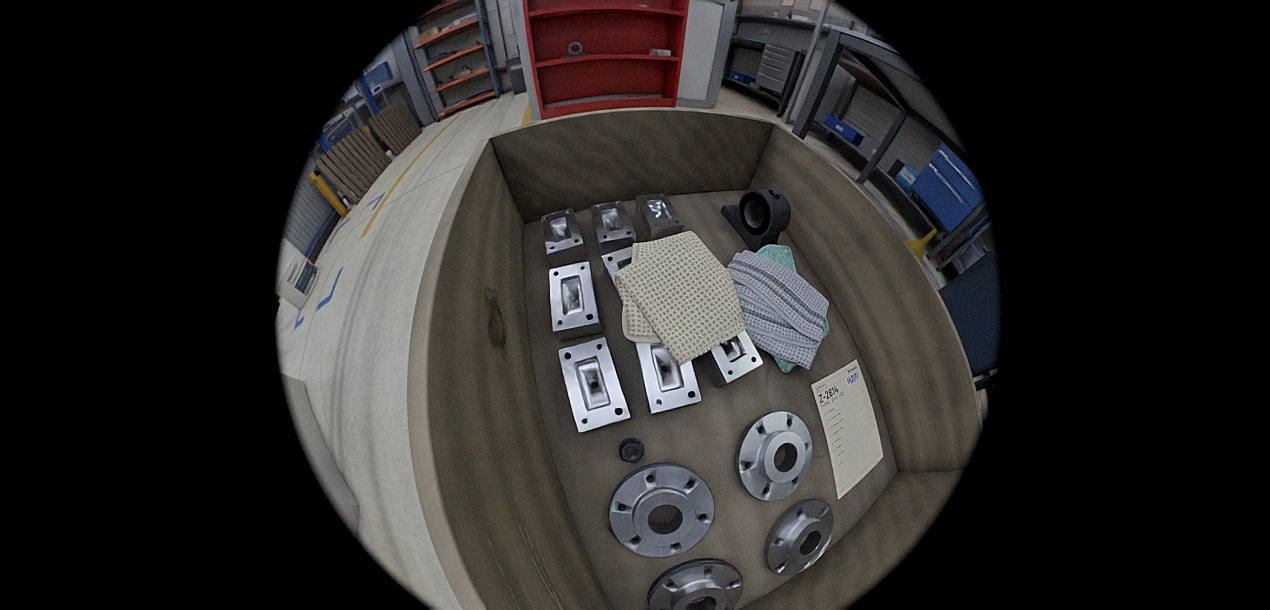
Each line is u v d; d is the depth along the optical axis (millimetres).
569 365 253
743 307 307
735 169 441
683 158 390
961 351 107
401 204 730
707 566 159
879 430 237
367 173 888
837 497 194
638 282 280
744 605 123
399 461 277
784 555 155
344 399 299
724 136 357
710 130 341
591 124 284
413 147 1270
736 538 185
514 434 169
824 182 296
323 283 487
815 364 300
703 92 1255
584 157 334
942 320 140
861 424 246
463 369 130
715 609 113
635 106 1145
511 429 168
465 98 1765
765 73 1490
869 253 255
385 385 355
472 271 175
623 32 751
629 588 150
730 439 252
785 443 236
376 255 564
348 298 461
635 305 277
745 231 400
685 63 1021
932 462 120
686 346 256
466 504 75
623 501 203
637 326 269
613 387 245
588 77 990
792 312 290
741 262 352
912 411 187
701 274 287
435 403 90
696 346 259
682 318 274
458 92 1721
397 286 497
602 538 187
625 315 285
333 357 346
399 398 349
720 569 155
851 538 139
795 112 1448
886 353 248
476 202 197
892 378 235
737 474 227
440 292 122
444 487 68
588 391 252
